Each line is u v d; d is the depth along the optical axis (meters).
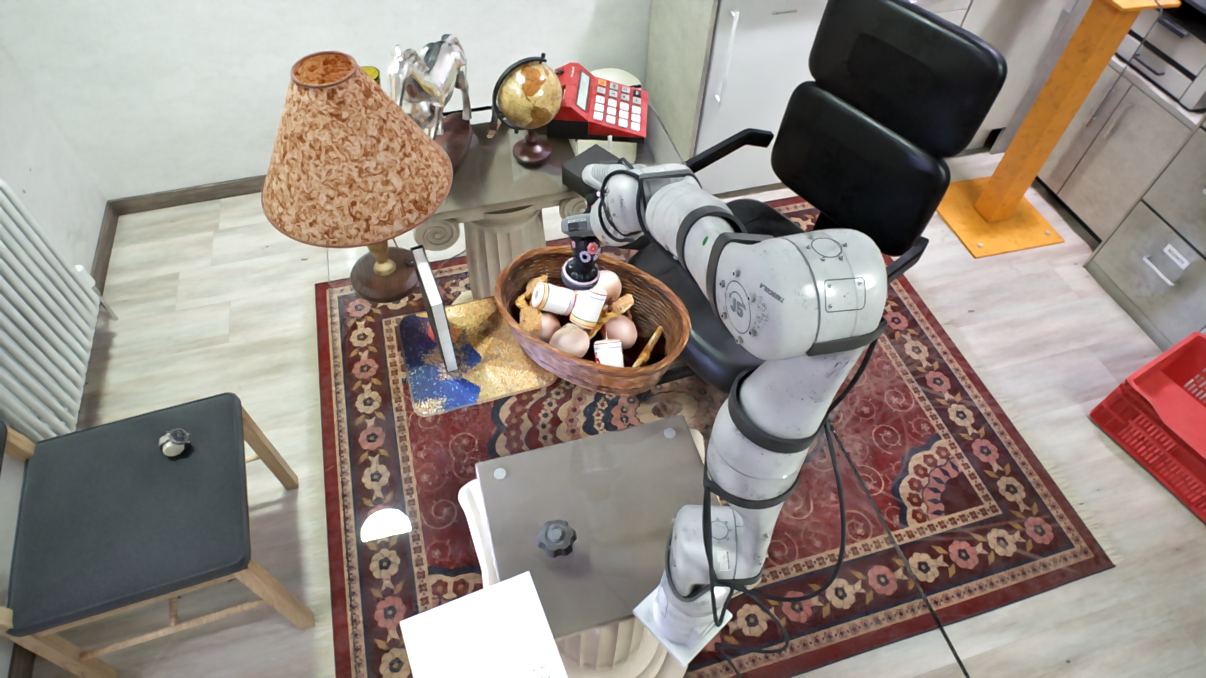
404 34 2.461
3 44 2.116
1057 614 1.822
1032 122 2.440
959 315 2.461
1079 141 2.633
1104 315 2.477
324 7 2.313
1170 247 2.271
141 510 1.448
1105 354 2.367
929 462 2.091
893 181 1.688
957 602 1.834
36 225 1.906
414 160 1.203
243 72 2.404
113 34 2.189
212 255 2.562
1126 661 1.750
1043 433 2.167
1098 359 2.353
